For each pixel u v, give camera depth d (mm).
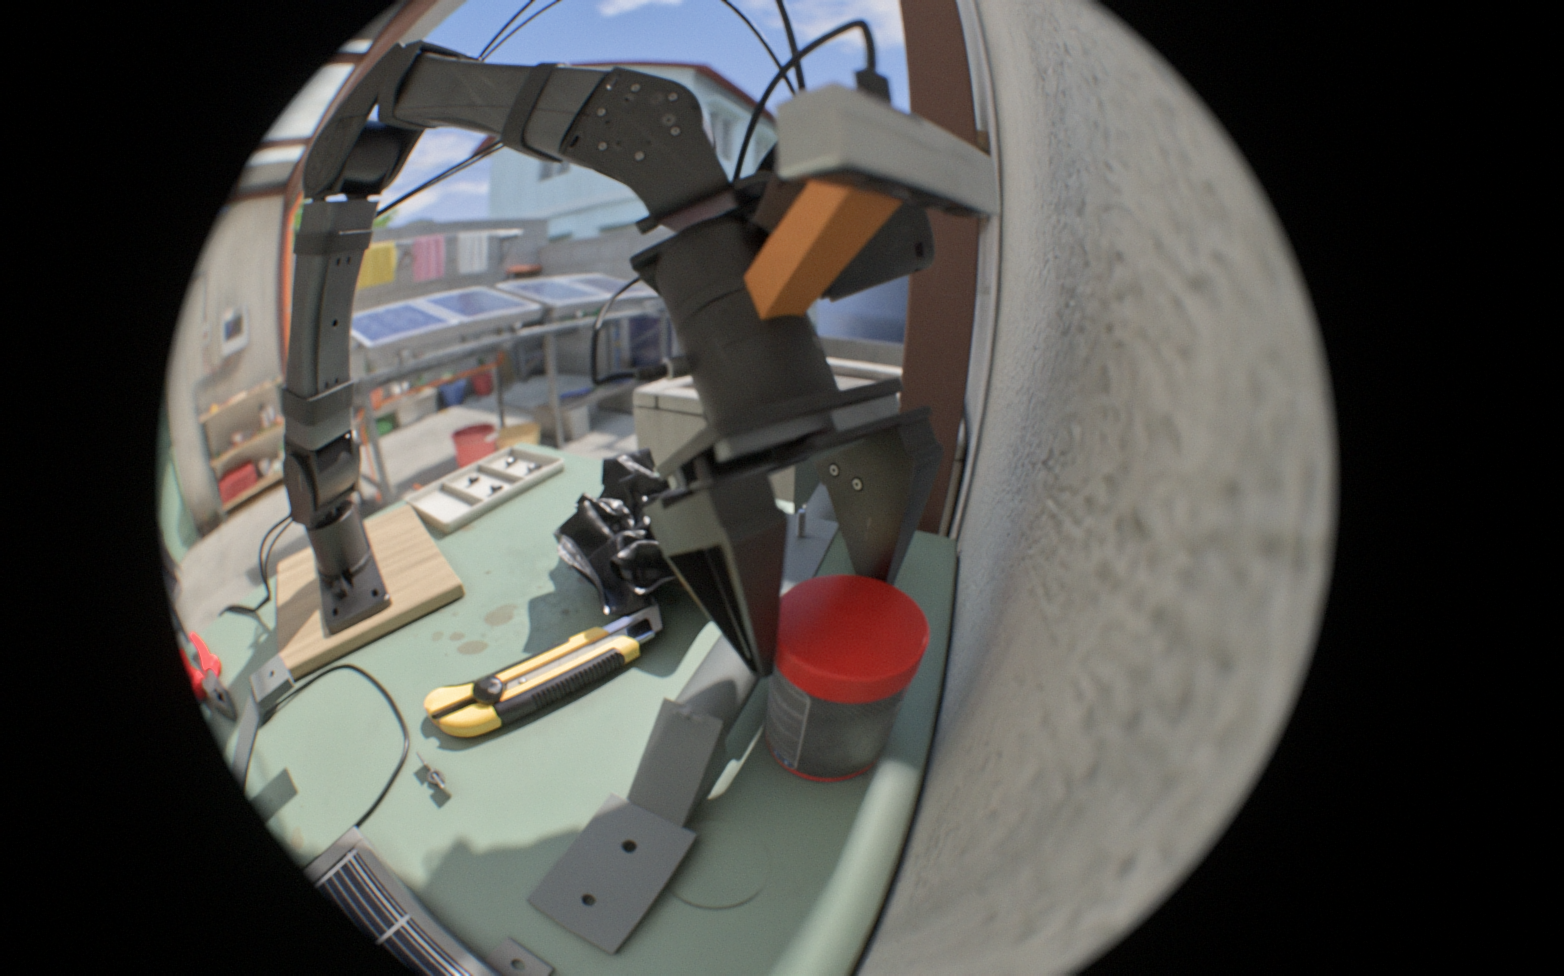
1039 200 180
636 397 789
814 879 159
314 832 95
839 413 182
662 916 136
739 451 163
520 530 449
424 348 3441
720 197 183
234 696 138
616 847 165
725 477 182
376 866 97
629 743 237
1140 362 75
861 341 1502
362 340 1436
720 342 186
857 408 187
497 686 236
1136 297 75
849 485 240
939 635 325
